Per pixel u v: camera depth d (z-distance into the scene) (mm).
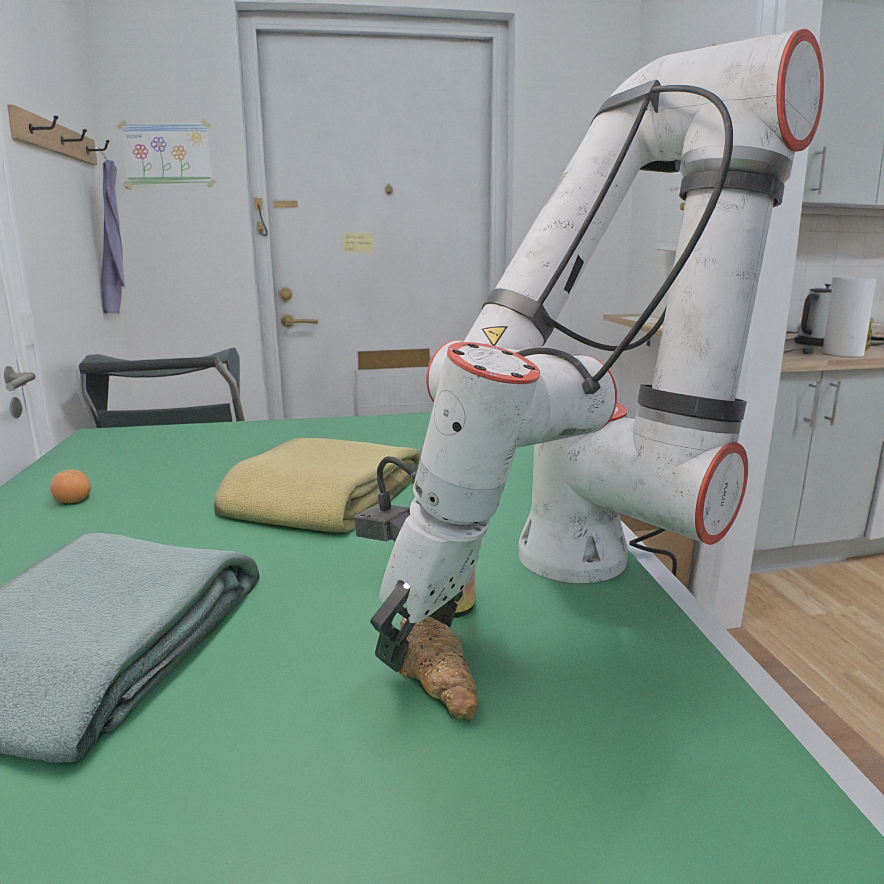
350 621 733
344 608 759
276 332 2531
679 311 680
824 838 446
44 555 887
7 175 1442
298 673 644
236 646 687
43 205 1681
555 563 813
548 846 451
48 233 1709
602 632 707
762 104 601
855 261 2800
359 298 2596
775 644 2101
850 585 2447
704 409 661
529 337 666
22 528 972
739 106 615
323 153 2410
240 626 723
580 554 804
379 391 2605
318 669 650
